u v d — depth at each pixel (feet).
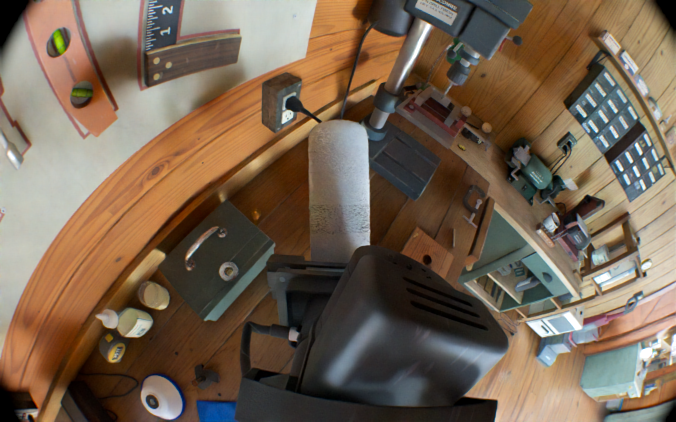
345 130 0.740
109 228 0.888
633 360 2.537
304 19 1.028
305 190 2.023
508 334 5.004
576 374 4.736
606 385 3.150
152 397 0.859
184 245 1.299
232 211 1.486
